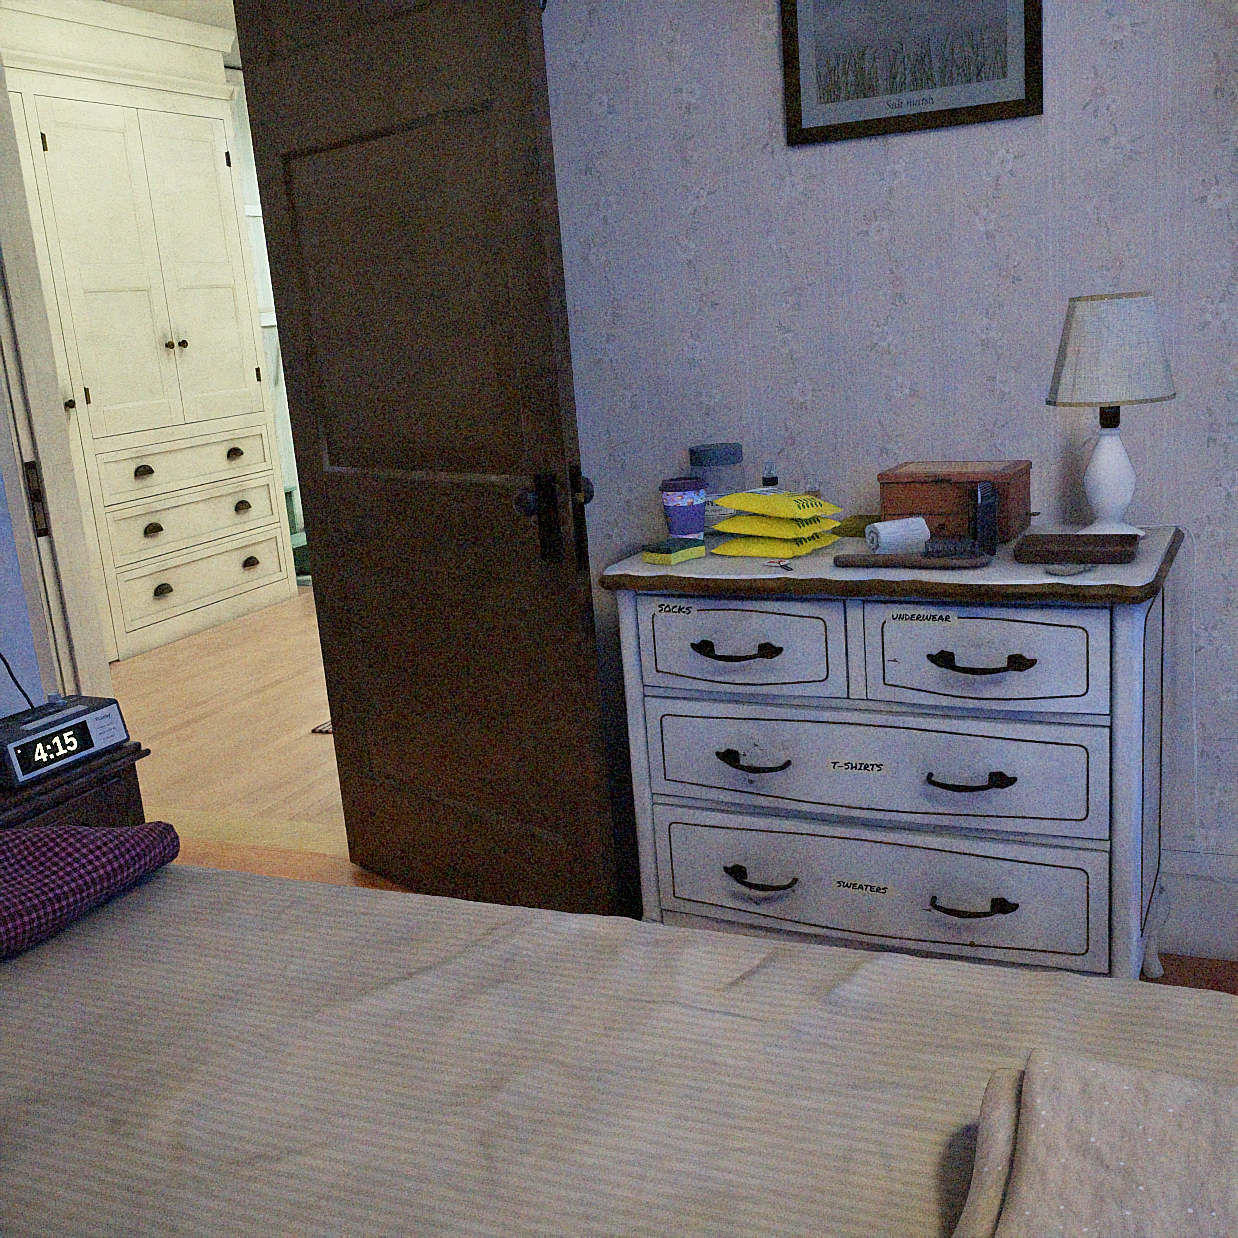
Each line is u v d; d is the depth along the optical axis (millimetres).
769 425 2452
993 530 2016
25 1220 830
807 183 2318
